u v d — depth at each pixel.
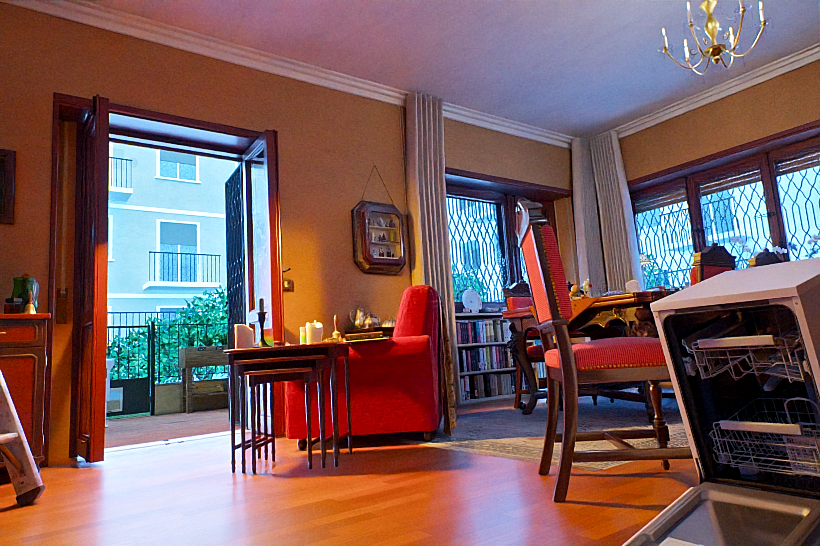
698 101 5.792
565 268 6.658
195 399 6.793
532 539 1.464
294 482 2.344
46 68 3.607
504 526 1.584
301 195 4.529
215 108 4.220
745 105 5.454
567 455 1.804
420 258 4.989
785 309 1.509
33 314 2.973
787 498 1.236
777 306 1.522
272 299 3.886
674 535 1.196
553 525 1.566
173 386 6.672
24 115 3.494
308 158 4.622
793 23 4.567
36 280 3.392
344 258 4.673
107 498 2.309
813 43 4.910
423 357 3.122
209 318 8.623
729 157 5.610
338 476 2.402
